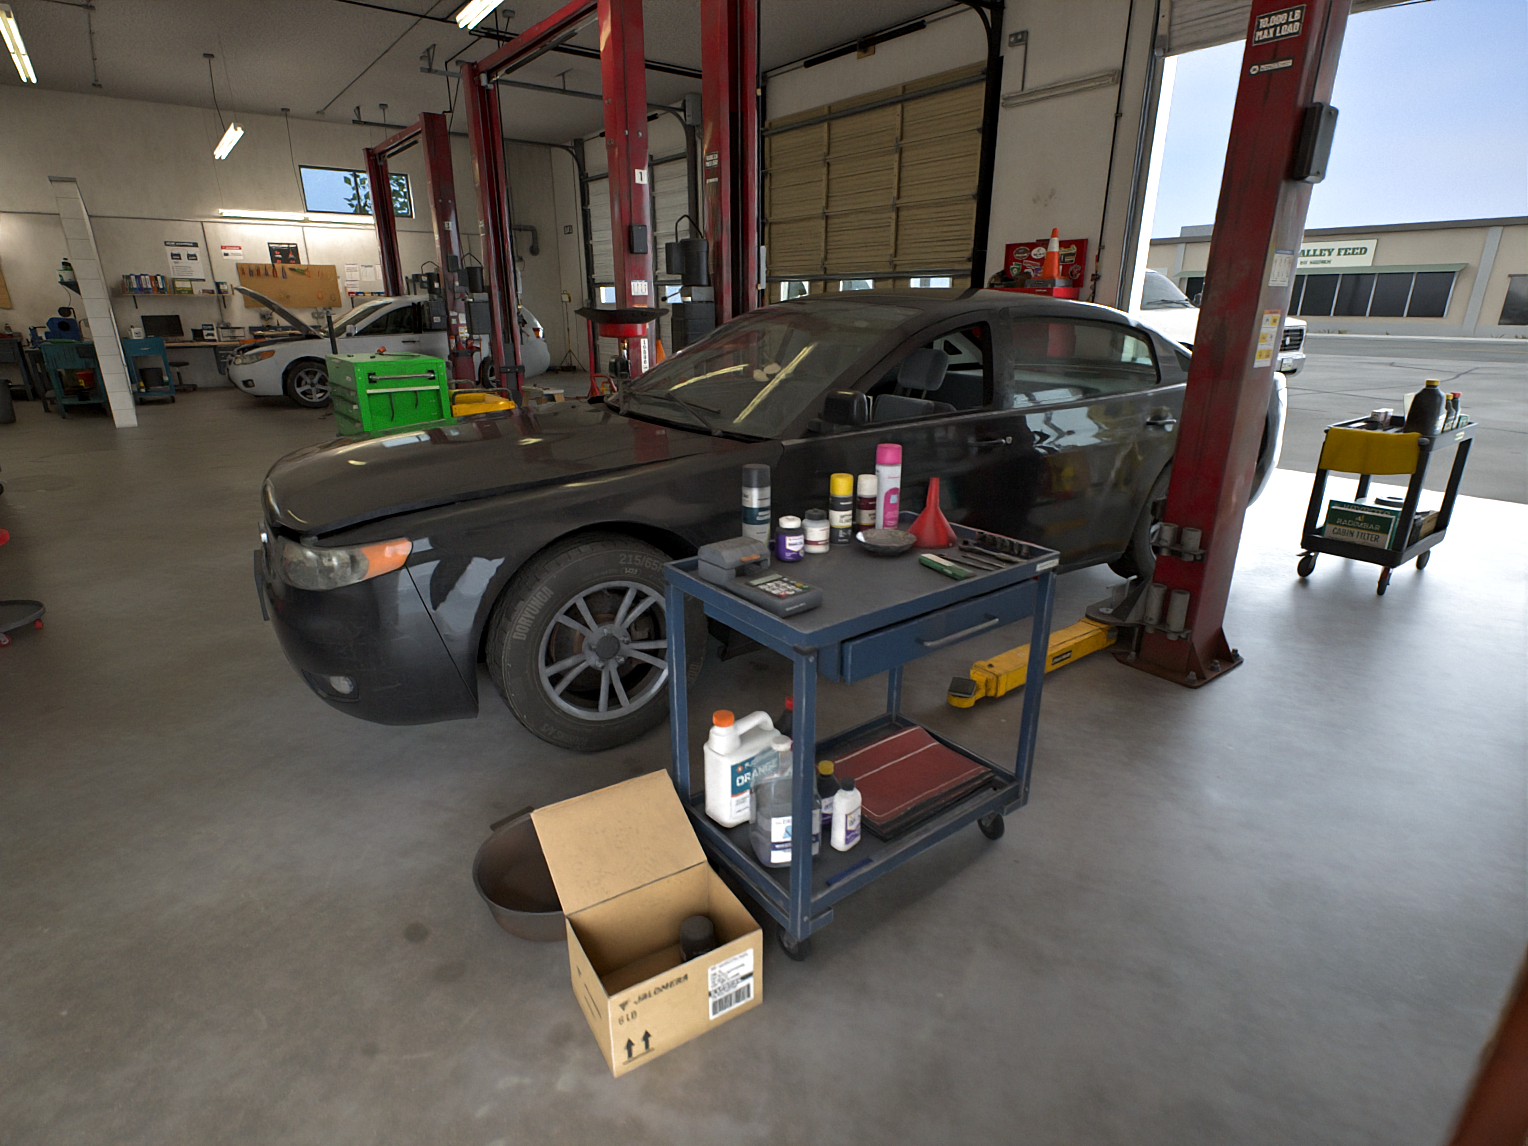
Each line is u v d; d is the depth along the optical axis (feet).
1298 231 8.850
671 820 6.023
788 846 5.825
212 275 43.224
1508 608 12.480
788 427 9.037
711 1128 4.639
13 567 14.410
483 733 8.877
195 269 42.717
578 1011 5.403
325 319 46.962
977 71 26.662
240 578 13.837
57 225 39.064
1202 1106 4.766
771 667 10.474
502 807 7.580
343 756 8.429
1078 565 12.071
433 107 41.343
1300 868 6.764
